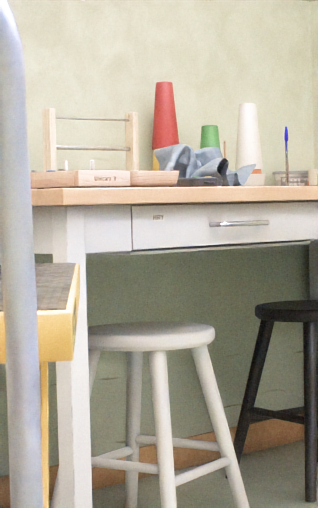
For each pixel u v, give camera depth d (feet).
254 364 9.751
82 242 6.411
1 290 3.369
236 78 10.753
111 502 9.182
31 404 2.437
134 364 8.486
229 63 10.686
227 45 10.665
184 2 10.282
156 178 6.851
